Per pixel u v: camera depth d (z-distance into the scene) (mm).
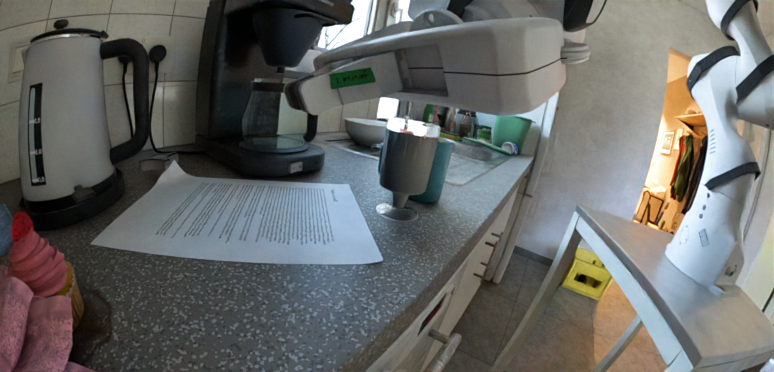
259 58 459
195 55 464
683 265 236
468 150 1201
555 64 90
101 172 208
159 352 105
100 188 207
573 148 1762
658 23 1046
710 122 203
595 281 1637
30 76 88
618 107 1473
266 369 122
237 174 398
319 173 466
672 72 2024
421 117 1437
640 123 1387
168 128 475
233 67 421
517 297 1601
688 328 126
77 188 166
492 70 82
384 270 235
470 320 1372
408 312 202
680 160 1801
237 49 411
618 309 1460
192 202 282
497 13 154
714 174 197
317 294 191
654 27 1084
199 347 120
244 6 318
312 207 331
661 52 1116
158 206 254
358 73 122
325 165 519
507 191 559
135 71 219
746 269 615
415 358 474
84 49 141
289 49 374
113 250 164
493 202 468
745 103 121
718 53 149
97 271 134
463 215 387
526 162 1087
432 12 153
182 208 263
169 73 430
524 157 1252
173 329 124
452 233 325
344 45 221
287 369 126
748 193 137
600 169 1660
